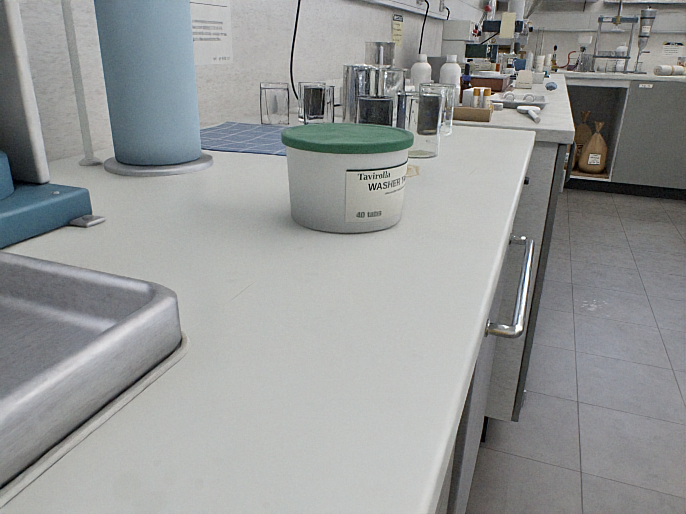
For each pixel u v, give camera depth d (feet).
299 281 1.294
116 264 1.372
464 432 2.322
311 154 1.546
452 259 1.444
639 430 5.198
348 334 1.063
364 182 1.554
